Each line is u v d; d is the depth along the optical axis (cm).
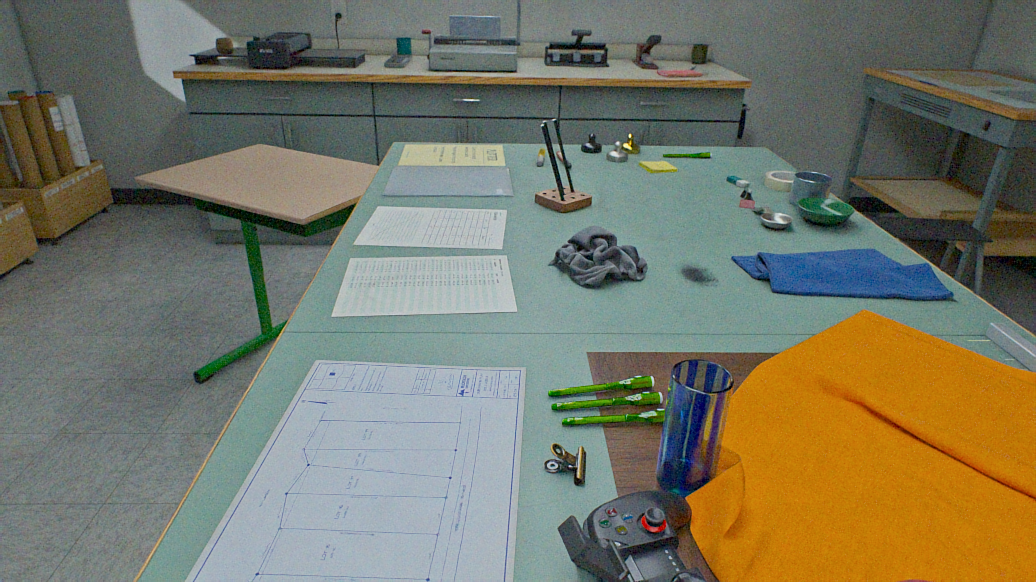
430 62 312.3
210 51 325.6
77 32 358.0
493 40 334.1
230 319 277.2
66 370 241.0
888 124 391.7
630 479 68.0
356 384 82.2
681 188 157.5
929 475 69.2
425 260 116.5
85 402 224.1
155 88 372.1
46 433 209.3
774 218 137.1
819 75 378.0
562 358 88.7
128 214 386.1
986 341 95.1
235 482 66.6
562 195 140.3
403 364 86.5
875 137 395.0
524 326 96.3
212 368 237.5
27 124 330.6
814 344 93.0
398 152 181.6
